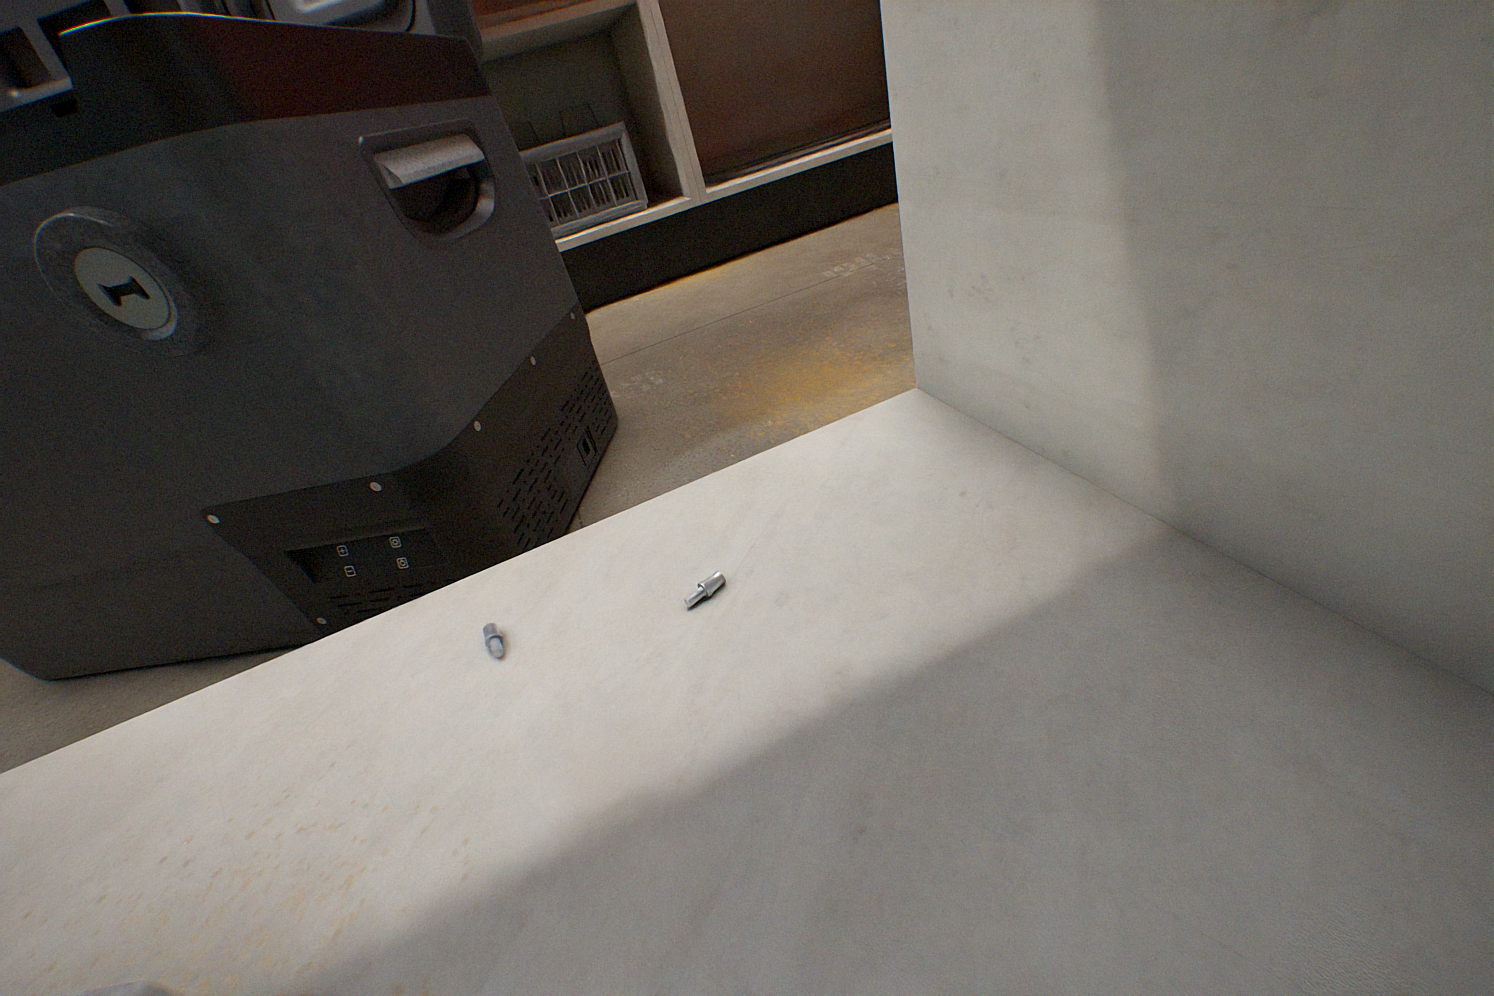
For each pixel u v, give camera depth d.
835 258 1.256
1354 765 0.169
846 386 0.777
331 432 0.440
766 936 0.168
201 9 0.613
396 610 0.336
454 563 0.515
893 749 0.203
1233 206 0.185
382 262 0.433
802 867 0.180
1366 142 0.154
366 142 0.436
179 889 0.226
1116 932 0.151
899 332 0.875
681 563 0.309
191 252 0.373
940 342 0.354
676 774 0.214
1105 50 0.201
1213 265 0.196
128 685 0.622
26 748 0.580
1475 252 0.145
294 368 0.412
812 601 0.266
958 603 0.246
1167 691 0.197
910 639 0.237
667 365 0.988
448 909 0.195
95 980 0.207
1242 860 0.157
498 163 0.614
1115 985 0.144
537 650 0.283
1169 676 0.200
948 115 0.276
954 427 0.350
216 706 0.306
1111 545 0.251
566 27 1.197
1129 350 0.237
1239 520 0.223
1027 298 0.276
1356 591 0.197
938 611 0.245
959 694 0.213
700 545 0.318
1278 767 0.172
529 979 0.174
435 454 0.467
